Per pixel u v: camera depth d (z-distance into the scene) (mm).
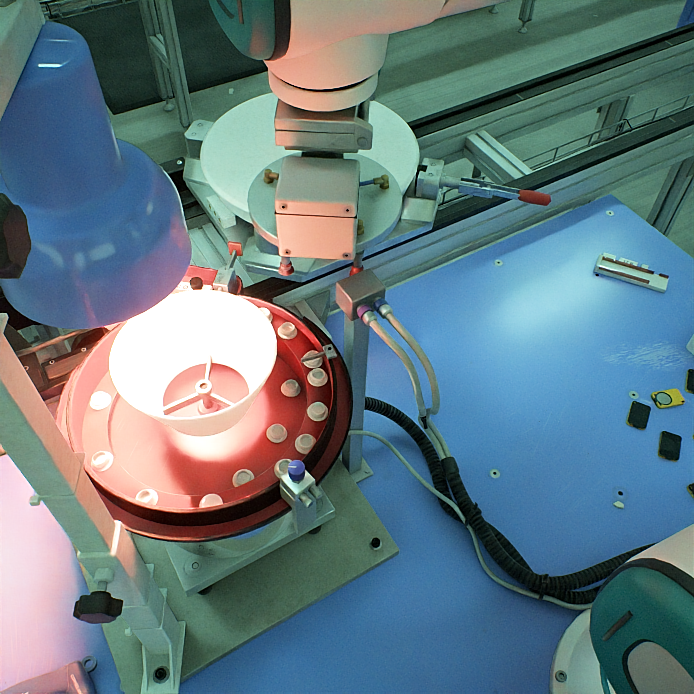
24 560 876
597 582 869
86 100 444
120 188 501
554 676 787
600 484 954
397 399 1036
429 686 792
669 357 1093
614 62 1486
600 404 1036
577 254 1235
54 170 458
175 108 2927
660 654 529
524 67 3170
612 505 934
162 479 666
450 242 1200
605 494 944
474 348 1099
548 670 805
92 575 579
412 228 1056
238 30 512
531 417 1020
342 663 806
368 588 860
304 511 634
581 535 907
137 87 3002
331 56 538
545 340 1111
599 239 1260
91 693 768
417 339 1108
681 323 1138
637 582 529
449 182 1045
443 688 791
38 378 953
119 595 619
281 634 824
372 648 816
